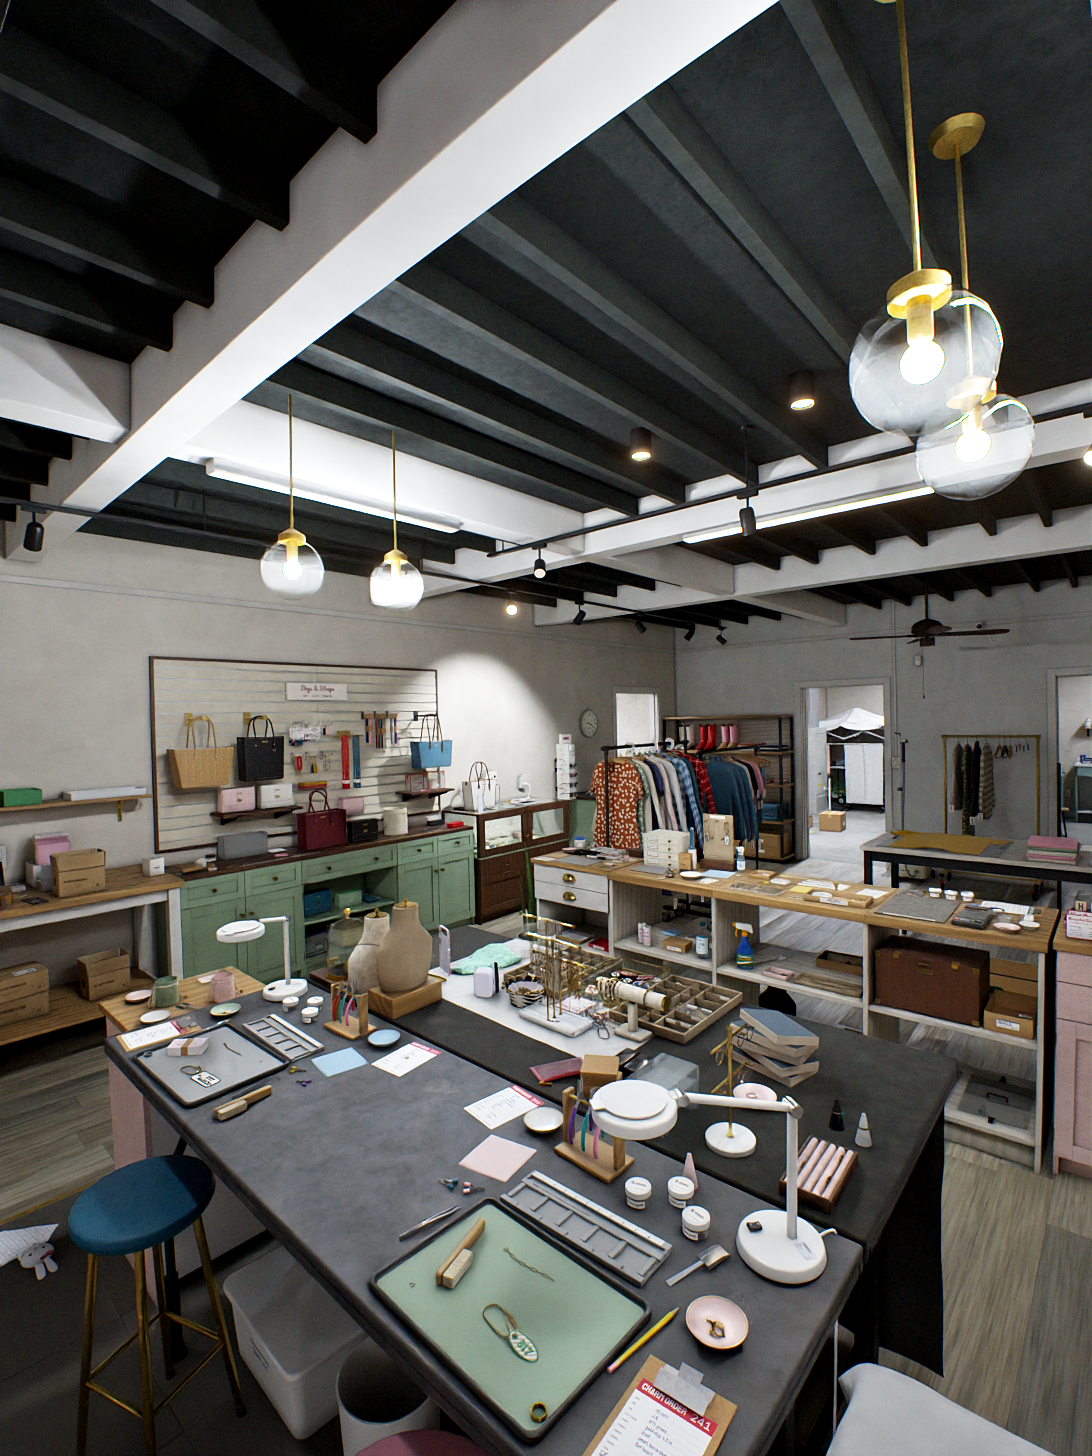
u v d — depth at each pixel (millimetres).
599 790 4882
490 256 1745
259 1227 2200
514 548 3759
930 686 7046
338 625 5320
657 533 3693
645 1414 794
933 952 2800
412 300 1769
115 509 3556
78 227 1506
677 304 1972
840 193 1535
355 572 5073
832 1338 1812
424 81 1143
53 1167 2603
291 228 1462
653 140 1273
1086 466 3320
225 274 1695
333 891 5250
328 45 1157
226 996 2180
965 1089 2825
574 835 7307
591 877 3890
